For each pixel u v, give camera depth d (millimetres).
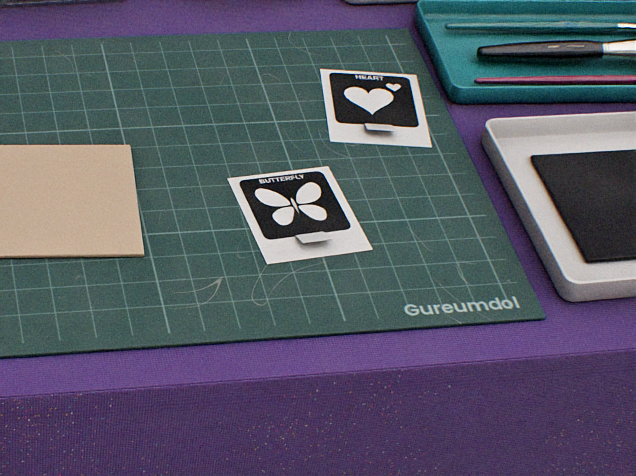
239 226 944
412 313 902
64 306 882
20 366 850
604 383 916
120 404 852
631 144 1041
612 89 1066
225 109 1028
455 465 944
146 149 991
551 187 993
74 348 859
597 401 927
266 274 916
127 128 1004
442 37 1114
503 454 946
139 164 979
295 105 1038
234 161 989
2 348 855
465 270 933
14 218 928
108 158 976
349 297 907
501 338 897
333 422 894
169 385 850
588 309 921
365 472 932
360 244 941
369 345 884
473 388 897
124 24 1095
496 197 990
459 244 950
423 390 889
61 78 1038
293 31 1101
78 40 1071
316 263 926
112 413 855
